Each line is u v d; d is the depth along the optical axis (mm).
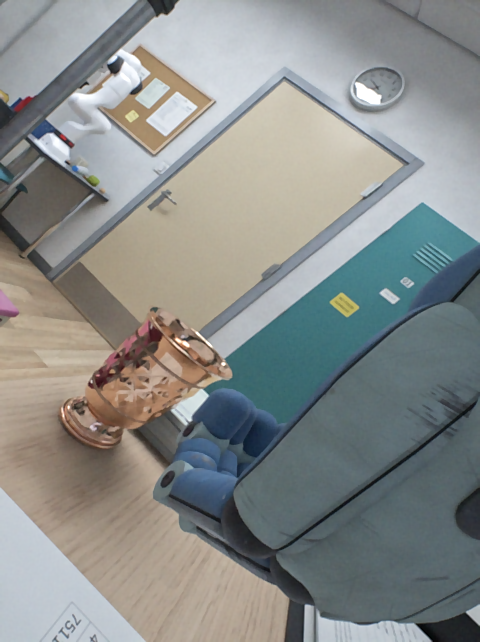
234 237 2328
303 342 1792
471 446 53
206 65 2498
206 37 2521
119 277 2464
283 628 272
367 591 59
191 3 2574
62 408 286
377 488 55
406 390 53
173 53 2561
